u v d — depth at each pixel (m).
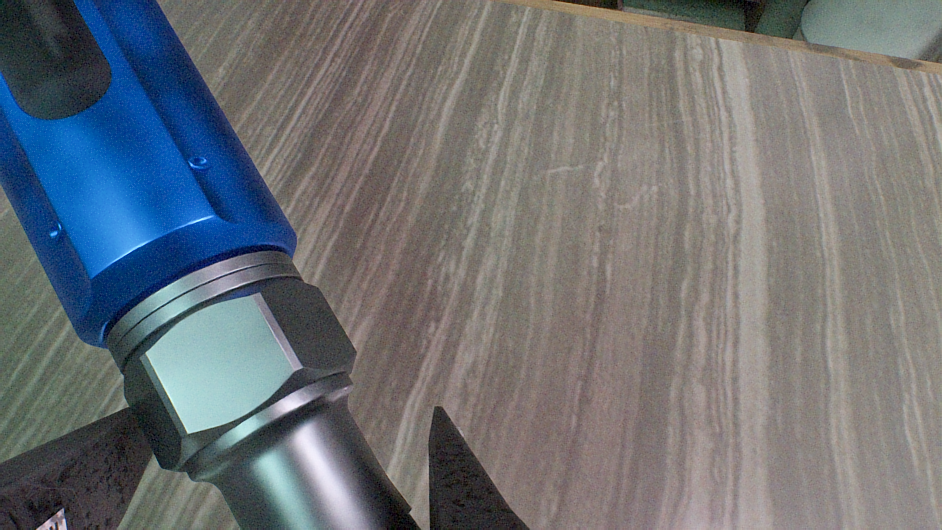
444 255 0.249
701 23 1.810
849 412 0.217
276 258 0.116
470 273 0.245
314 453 0.104
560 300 0.239
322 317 0.118
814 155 0.290
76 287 0.103
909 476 0.205
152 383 0.100
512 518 0.083
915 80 0.325
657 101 0.308
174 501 0.192
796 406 0.218
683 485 0.200
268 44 0.322
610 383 0.220
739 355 0.228
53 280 0.108
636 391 0.219
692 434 0.210
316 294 0.121
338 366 0.112
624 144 0.290
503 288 0.241
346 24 0.335
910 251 0.259
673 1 1.870
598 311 0.237
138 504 0.191
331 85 0.306
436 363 0.222
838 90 0.318
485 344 0.227
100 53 0.109
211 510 0.191
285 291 0.112
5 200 0.257
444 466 0.097
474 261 0.248
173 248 0.102
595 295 0.241
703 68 0.324
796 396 0.220
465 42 0.330
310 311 0.115
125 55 0.111
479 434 0.208
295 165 0.274
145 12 0.123
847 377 0.225
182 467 0.106
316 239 0.251
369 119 0.293
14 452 0.198
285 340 0.104
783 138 0.296
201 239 0.104
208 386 0.100
